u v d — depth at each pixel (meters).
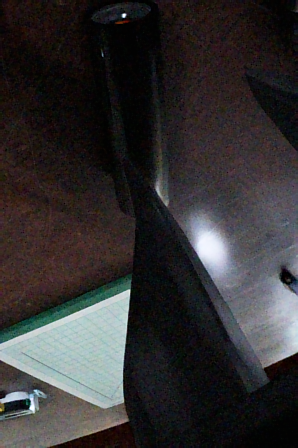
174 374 0.064
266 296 0.396
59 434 0.656
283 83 0.094
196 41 0.189
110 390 0.506
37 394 0.485
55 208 0.262
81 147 0.229
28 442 0.672
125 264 0.317
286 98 0.095
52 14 0.171
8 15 0.169
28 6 0.167
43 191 0.249
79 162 0.237
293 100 0.092
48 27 0.176
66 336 0.378
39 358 0.405
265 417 0.050
